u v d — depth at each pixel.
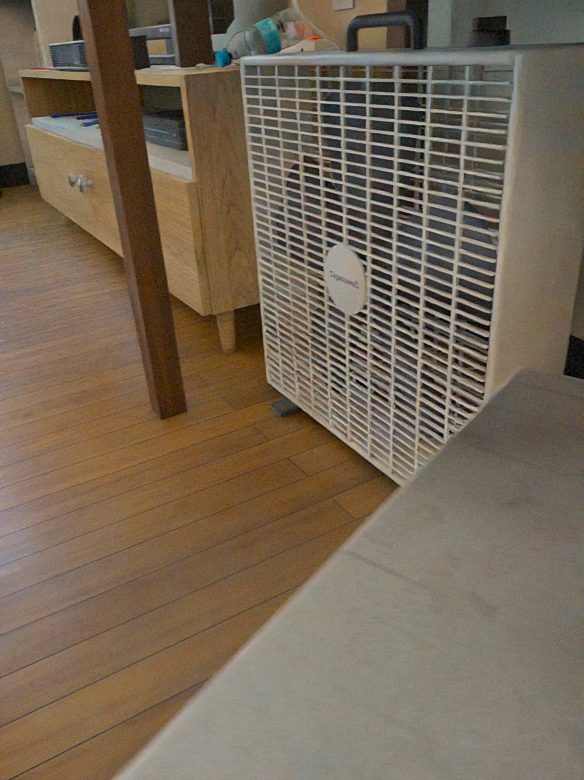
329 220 0.829
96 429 1.073
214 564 0.779
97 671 0.655
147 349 1.029
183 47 1.245
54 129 1.918
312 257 0.946
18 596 0.752
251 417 1.077
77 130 1.742
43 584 0.767
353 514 0.845
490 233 0.603
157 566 0.782
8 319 1.545
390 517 0.107
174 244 1.231
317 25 1.385
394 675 0.081
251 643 0.087
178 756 0.073
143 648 0.677
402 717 0.076
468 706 0.076
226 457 0.978
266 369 1.140
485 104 1.063
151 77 1.145
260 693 0.080
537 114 0.552
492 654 0.083
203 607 0.721
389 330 0.848
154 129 1.360
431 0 1.099
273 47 1.160
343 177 0.777
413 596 0.092
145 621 0.708
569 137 0.581
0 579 0.779
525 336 0.657
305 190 0.939
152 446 1.017
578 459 0.118
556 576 0.093
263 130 0.909
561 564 0.095
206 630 0.692
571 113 0.571
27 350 1.376
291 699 0.079
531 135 0.557
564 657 0.082
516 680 0.079
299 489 0.898
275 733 0.075
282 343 1.054
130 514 0.872
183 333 1.406
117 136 0.882
